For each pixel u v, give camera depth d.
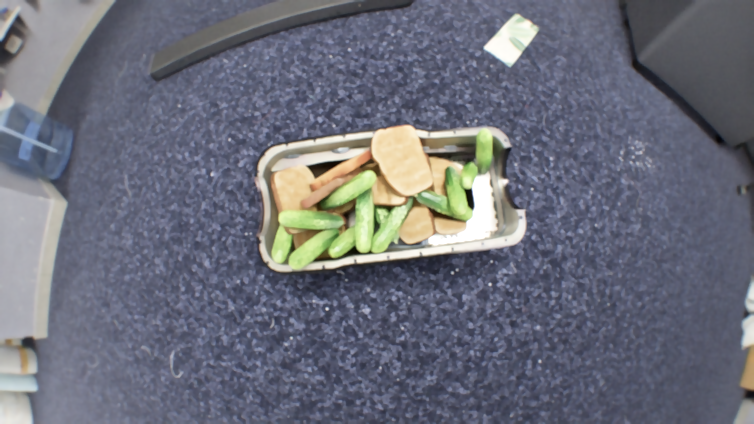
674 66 0.584
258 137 0.734
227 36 0.737
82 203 0.731
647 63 0.668
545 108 0.723
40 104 0.801
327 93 0.749
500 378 0.596
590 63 0.755
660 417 0.498
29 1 0.438
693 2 0.345
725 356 0.495
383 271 0.660
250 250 0.679
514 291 0.637
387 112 0.732
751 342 0.426
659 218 0.646
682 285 0.595
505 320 0.625
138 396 0.595
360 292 0.653
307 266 0.469
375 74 0.755
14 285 0.470
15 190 0.464
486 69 0.750
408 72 0.753
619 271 0.627
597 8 0.816
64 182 0.758
